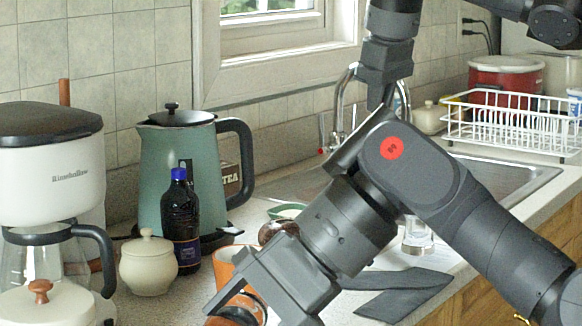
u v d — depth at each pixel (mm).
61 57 1390
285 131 1944
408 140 818
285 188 1774
